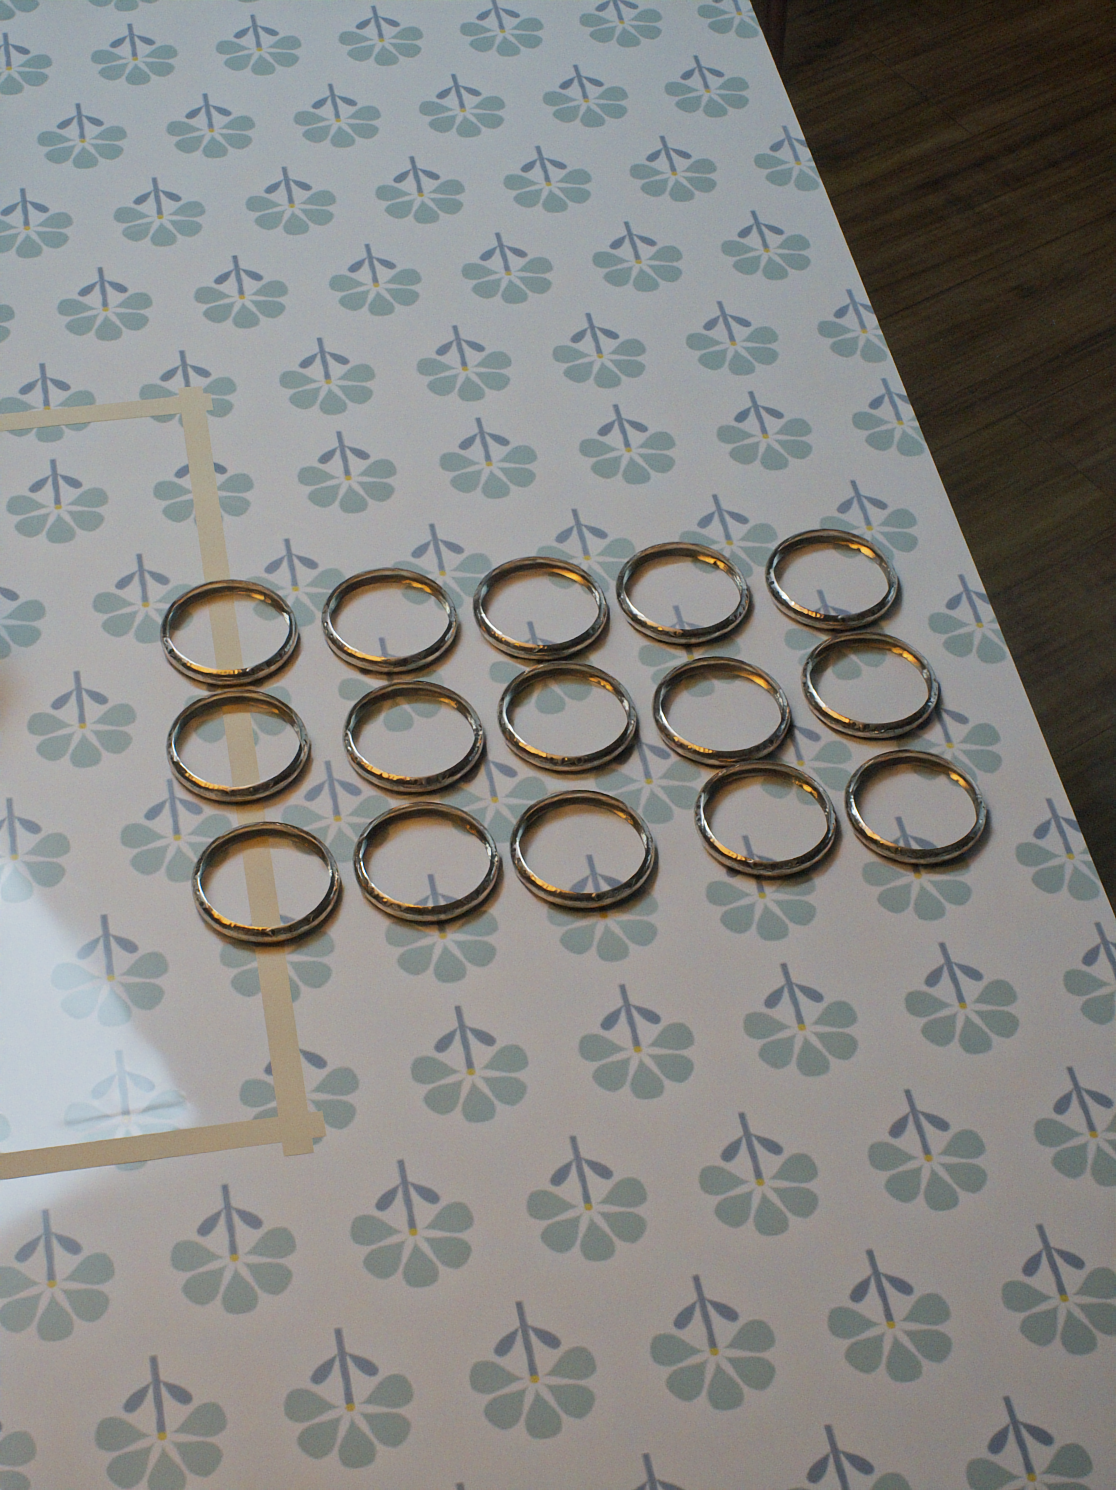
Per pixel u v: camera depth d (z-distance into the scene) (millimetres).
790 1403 1216
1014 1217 1281
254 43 1828
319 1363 1217
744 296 1688
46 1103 1296
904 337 2946
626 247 1712
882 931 1383
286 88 1798
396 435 1595
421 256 1698
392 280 1682
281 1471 1184
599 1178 1284
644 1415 1209
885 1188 1288
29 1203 1262
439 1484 1184
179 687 1465
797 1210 1278
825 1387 1221
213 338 1641
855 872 1406
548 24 1856
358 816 1415
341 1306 1236
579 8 1870
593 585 1521
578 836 1413
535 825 1416
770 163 1772
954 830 1427
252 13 1849
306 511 1553
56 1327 1223
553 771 1440
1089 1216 1283
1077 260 3042
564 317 1668
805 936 1379
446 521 1553
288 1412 1202
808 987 1359
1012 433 2859
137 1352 1217
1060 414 2881
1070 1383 1228
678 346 1656
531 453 1591
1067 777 2564
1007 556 2744
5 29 1825
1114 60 3281
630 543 1548
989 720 1476
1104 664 2657
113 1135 1287
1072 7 3346
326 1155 1285
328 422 1600
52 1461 1182
